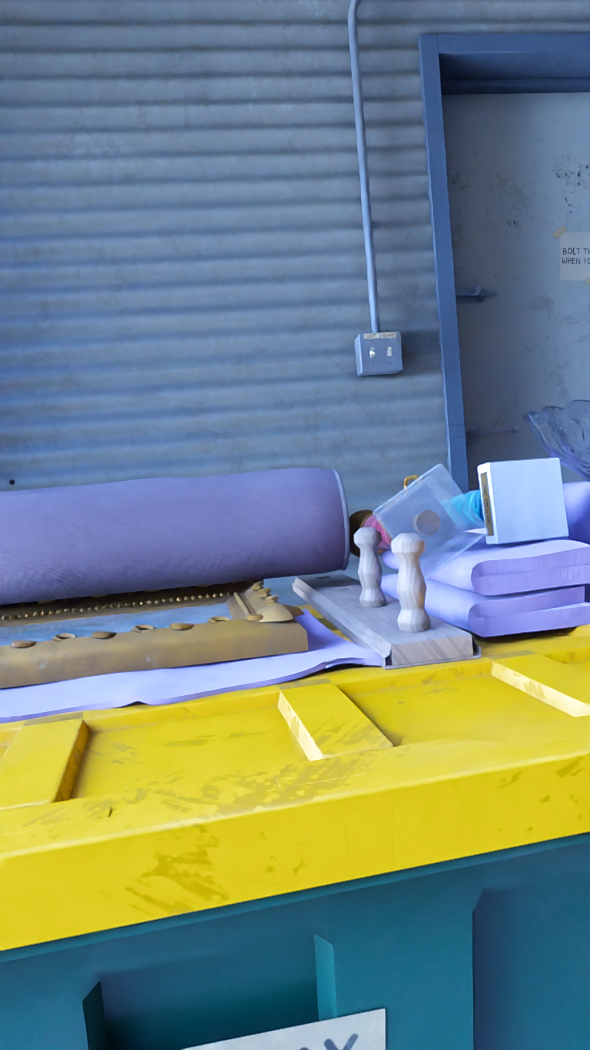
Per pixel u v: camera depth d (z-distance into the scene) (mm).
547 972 378
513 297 2064
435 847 308
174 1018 334
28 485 1771
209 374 1822
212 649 539
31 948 277
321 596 760
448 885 344
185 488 764
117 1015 328
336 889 303
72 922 277
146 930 286
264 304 1831
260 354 1836
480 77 1966
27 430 1762
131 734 430
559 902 374
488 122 2033
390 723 411
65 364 1781
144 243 1779
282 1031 333
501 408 2073
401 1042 349
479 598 585
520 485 647
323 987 344
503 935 369
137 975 327
